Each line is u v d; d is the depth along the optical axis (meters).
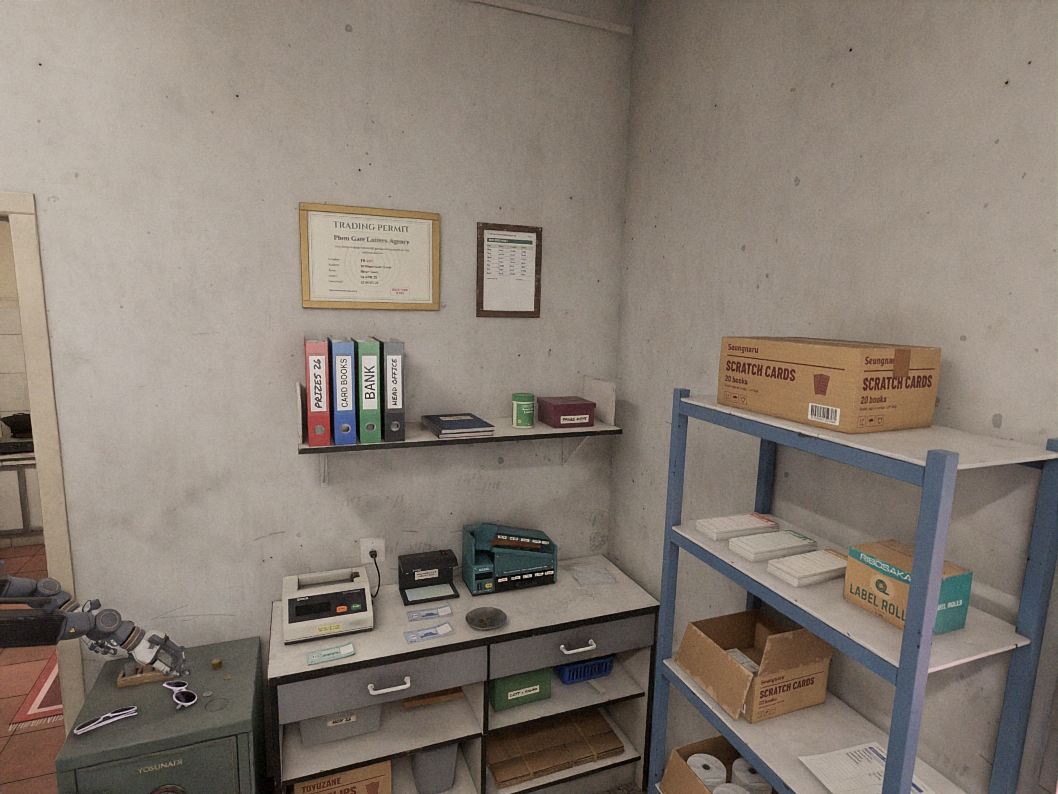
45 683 2.837
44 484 1.815
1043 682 1.084
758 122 1.691
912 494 1.304
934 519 0.912
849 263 1.431
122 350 1.844
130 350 1.852
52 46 1.670
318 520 2.144
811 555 1.342
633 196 2.320
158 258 1.841
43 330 1.755
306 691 1.741
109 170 1.761
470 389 2.275
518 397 2.125
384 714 2.097
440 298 2.178
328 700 1.770
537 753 2.256
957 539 1.218
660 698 1.644
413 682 1.862
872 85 1.359
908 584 1.067
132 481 1.910
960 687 1.222
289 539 2.117
